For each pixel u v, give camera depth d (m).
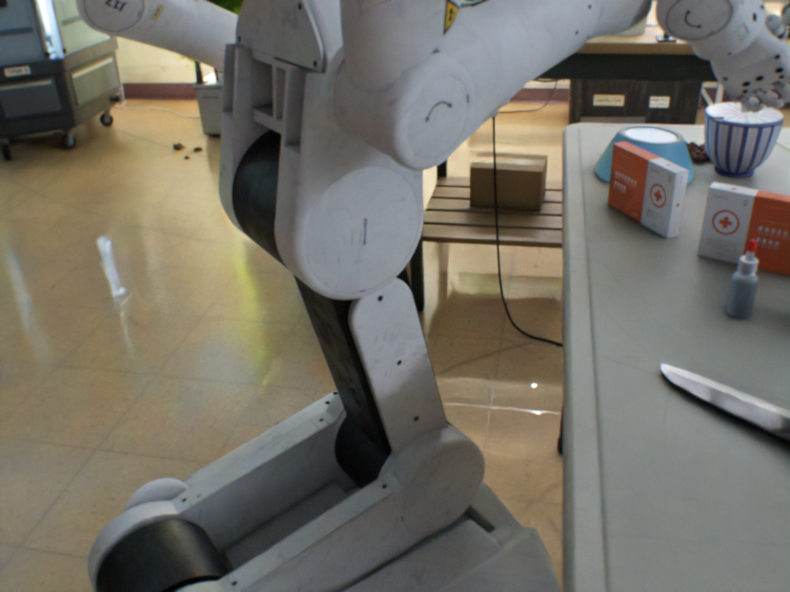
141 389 1.971
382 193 0.741
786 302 0.809
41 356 2.131
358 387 0.916
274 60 0.725
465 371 1.978
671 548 0.527
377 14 0.504
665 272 0.880
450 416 1.819
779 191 1.076
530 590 0.926
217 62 1.018
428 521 1.003
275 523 1.061
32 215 3.064
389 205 0.752
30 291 2.481
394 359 0.892
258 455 1.031
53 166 3.597
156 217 2.979
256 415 1.856
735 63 0.779
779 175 1.130
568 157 1.235
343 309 0.831
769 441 0.618
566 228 1.000
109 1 0.885
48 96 3.602
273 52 0.724
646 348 0.746
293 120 0.695
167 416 1.867
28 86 3.550
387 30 0.508
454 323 2.187
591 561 0.521
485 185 2.275
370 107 0.548
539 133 3.679
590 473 0.597
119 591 0.869
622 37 1.774
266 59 0.739
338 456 1.062
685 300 0.822
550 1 0.613
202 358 2.087
